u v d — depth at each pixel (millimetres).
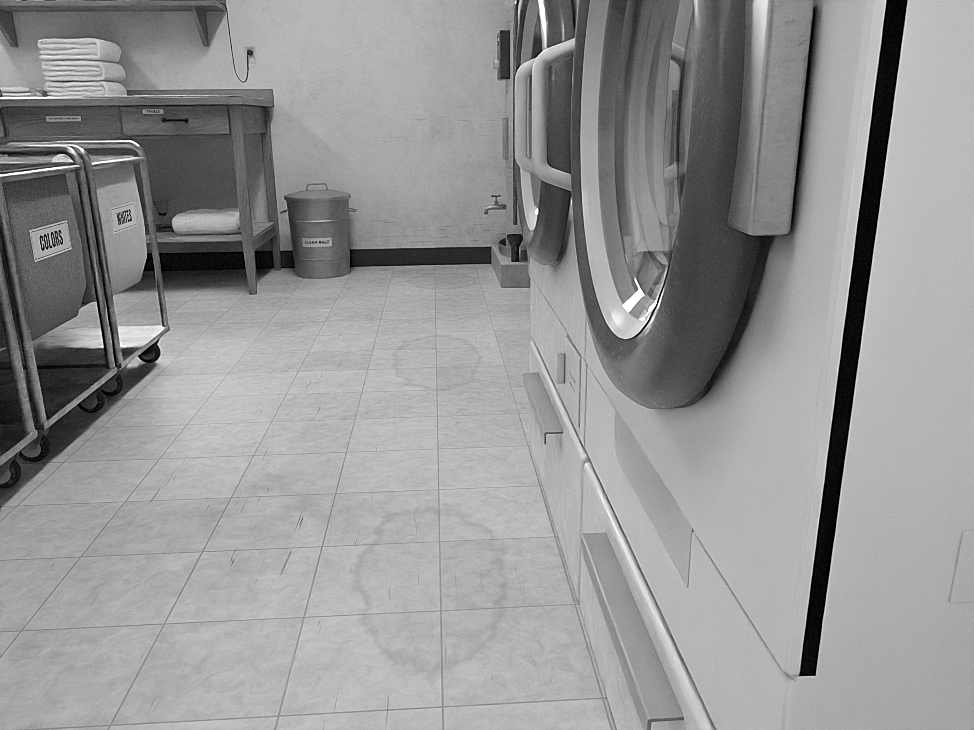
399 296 3711
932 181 414
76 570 1462
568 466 1340
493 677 1170
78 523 1634
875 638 499
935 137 407
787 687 507
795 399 477
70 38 4039
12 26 3980
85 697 1138
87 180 2162
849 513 471
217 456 1955
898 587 489
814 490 464
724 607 615
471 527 1602
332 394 2390
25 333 1793
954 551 483
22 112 3481
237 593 1386
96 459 1945
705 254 518
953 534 480
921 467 464
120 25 4036
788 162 454
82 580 1430
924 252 425
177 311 3462
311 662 1207
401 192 4377
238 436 2078
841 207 418
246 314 3395
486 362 2689
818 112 438
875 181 412
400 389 2428
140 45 4070
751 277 519
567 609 1331
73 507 1703
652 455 804
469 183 4387
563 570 1446
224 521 1636
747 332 548
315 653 1227
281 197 4342
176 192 4298
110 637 1271
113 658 1221
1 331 1821
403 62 4178
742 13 462
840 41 413
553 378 1500
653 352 621
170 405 2311
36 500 1736
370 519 1638
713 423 622
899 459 462
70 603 1362
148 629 1290
